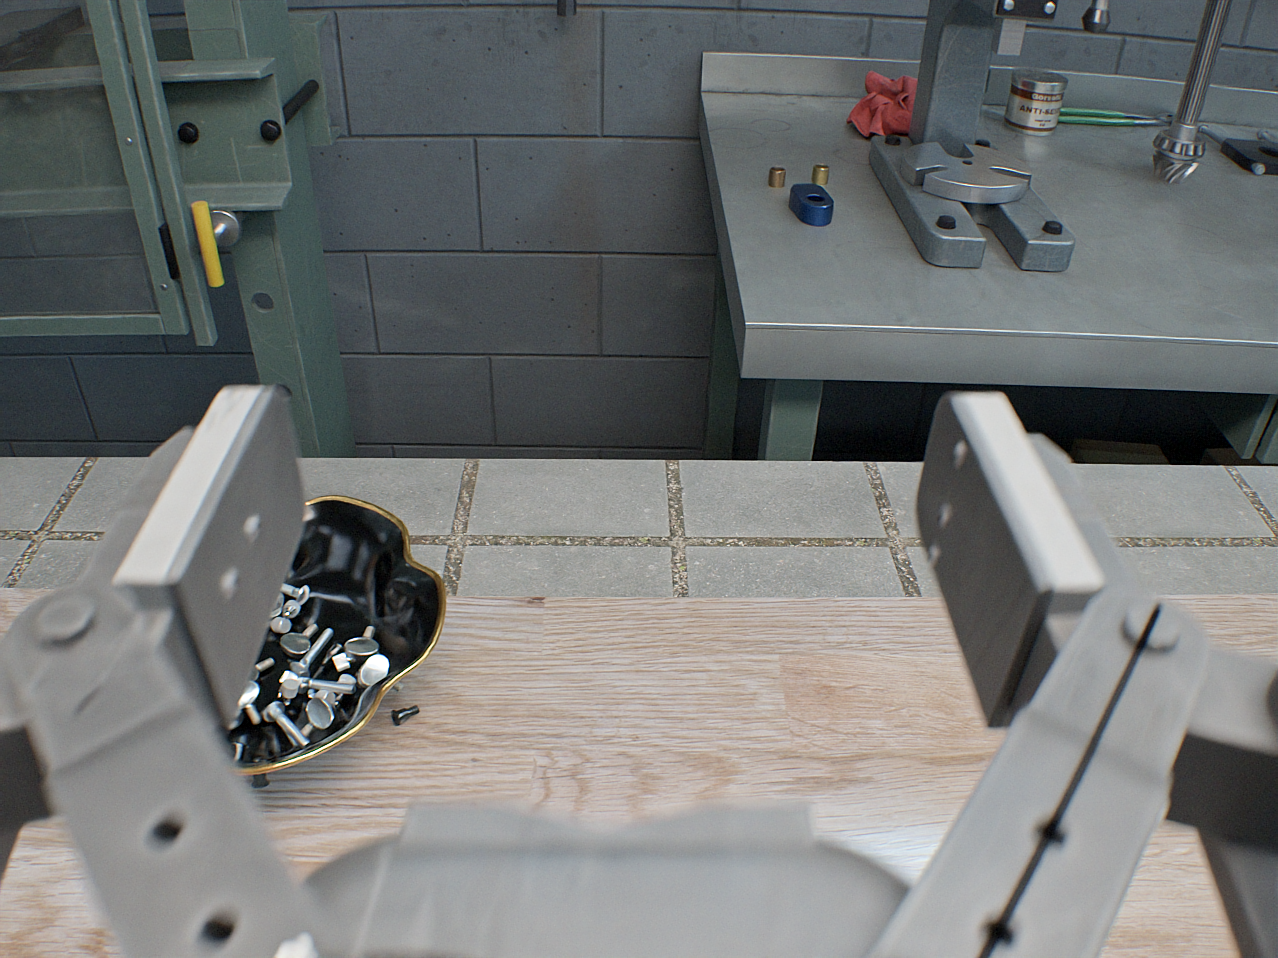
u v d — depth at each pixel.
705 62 1.468
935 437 0.127
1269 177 1.310
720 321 1.651
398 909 0.067
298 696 0.648
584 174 1.608
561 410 1.889
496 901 0.068
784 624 0.729
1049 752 0.071
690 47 1.484
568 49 1.485
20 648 0.083
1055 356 0.931
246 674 0.111
